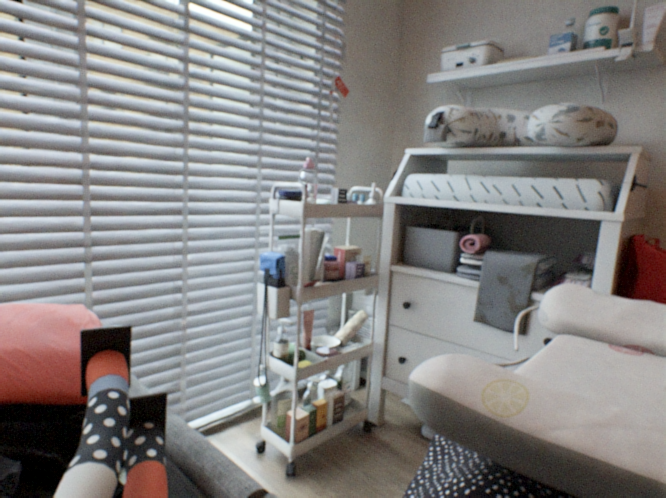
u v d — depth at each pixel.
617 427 0.341
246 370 1.711
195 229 1.473
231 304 1.600
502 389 0.382
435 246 1.525
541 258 1.323
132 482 0.347
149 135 1.312
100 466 0.298
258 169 1.589
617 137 1.567
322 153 1.896
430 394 0.386
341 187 2.013
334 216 1.350
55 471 0.468
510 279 1.314
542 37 1.721
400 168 1.620
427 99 2.093
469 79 1.771
